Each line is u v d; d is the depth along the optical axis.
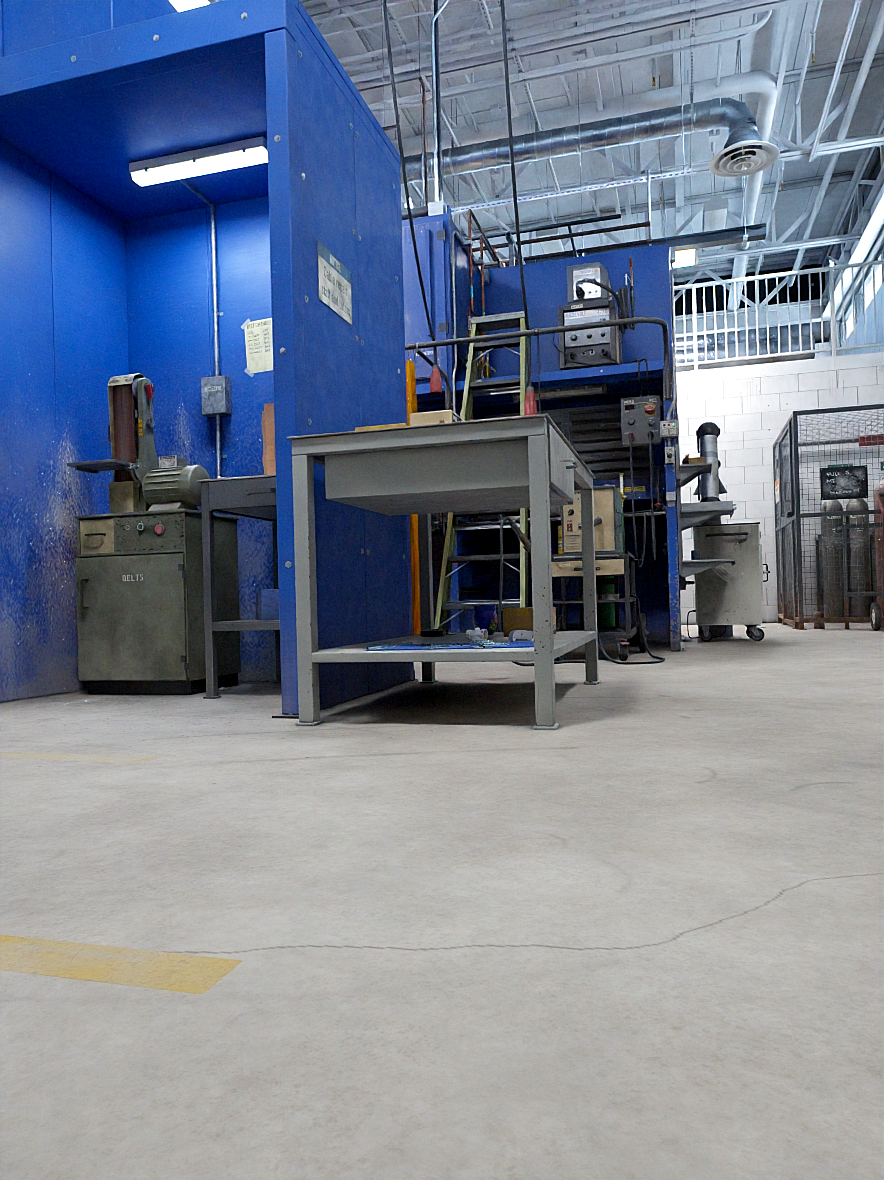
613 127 7.966
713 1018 0.713
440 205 5.742
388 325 3.608
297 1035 0.703
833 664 4.052
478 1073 0.640
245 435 3.992
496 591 6.642
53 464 3.651
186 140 3.475
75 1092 0.629
